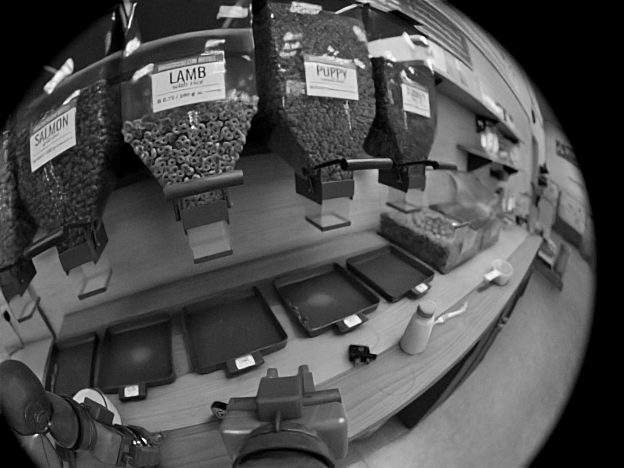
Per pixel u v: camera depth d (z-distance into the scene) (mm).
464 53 610
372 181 859
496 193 1015
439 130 861
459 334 459
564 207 2439
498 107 713
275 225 795
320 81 312
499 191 988
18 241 234
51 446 73
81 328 547
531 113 1411
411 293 607
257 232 782
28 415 62
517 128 1251
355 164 315
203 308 608
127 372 432
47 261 498
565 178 2203
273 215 775
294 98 322
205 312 600
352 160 313
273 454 117
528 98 1215
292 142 391
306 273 691
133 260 653
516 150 1349
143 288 707
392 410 347
